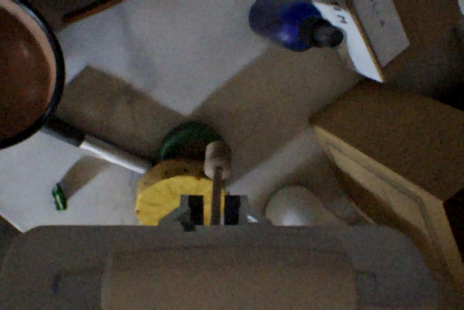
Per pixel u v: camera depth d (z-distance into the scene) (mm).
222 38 524
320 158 644
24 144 490
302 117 606
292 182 642
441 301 566
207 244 120
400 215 528
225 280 114
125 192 554
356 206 666
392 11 502
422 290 201
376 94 577
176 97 532
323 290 116
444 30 539
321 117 597
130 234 240
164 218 268
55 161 509
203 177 509
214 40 522
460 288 515
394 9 502
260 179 620
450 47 652
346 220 709
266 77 564
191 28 507
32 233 238
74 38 468
